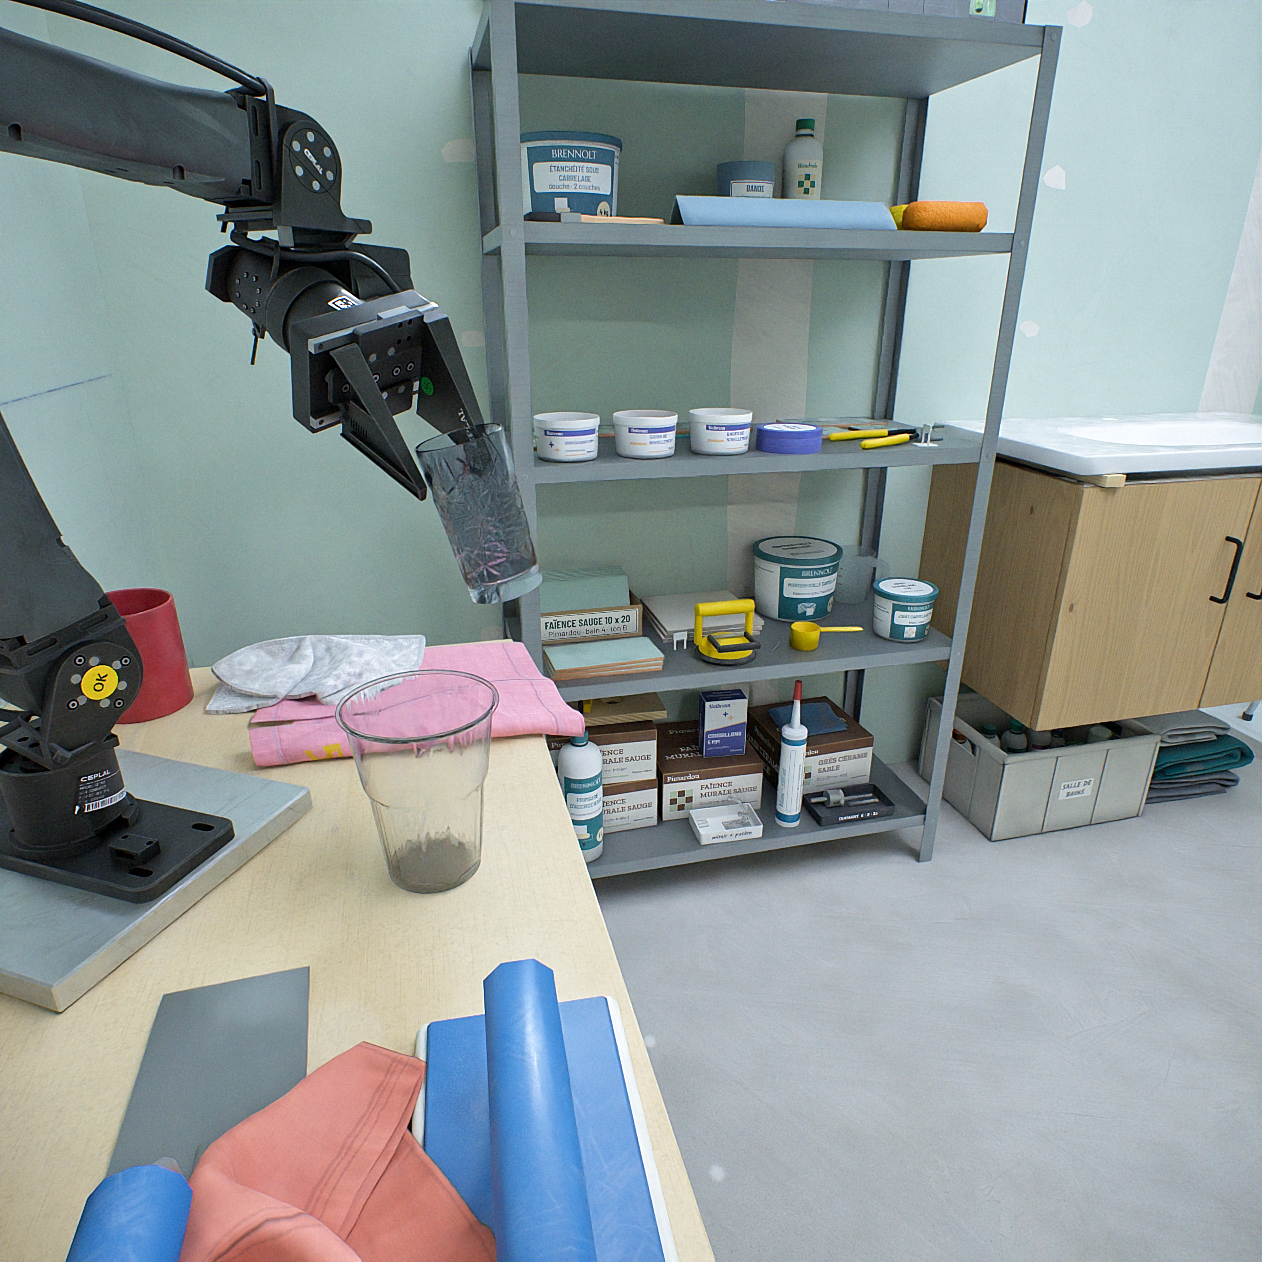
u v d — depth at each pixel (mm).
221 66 487
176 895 496
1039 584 1610
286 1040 414
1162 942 1586
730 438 1377
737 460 1379
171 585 1593
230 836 540
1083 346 1897
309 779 645
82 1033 422
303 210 550
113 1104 385
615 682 1472
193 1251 272
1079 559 1534
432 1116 361
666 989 1476
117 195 1358
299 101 1374
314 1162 352
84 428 1264
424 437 1611
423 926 495
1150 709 1717
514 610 1768
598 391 1663
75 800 506
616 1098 370
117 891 486
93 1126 375
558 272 1566
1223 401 2046
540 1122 291
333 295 556
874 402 1818
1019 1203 1128
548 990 352
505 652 871
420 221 1479
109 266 1389
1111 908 1674
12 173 1101
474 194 1485
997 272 1782
